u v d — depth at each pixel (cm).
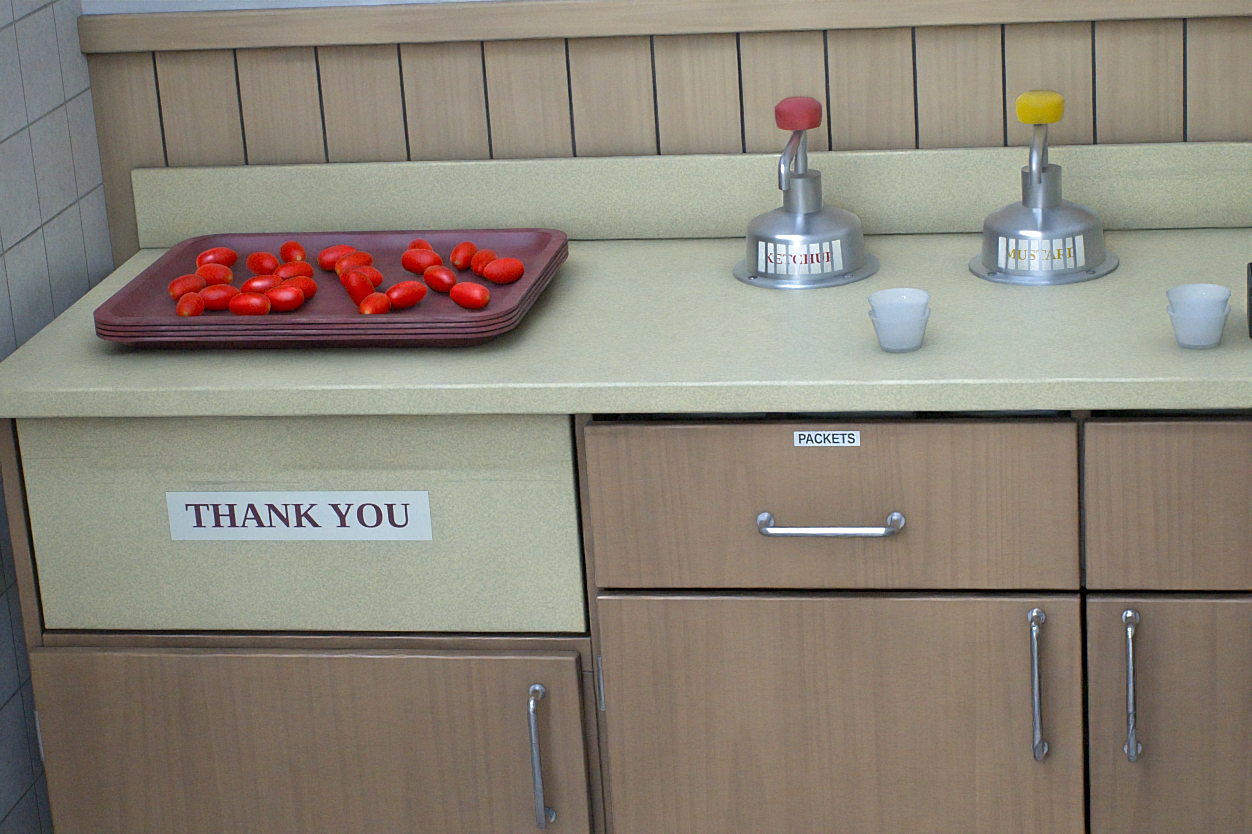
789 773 272.2
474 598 274.3
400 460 270.9
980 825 270.5
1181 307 272.0
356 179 312.2
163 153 317.1
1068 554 260.6
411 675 275.8
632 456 264.9
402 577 274.9
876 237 303.3
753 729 271.4
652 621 269.6
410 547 273.7
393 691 276.7
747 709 270.8
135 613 281.1
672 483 265.1
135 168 317.1
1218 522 257.1
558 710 274.3
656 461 264.6
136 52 313.9
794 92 302.6
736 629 268.4
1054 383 254.3
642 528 267.0
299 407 267.7
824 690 268.8
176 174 315.6
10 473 278.6
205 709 281.0
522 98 307.9
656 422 264.2
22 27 297.6
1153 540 258.8
